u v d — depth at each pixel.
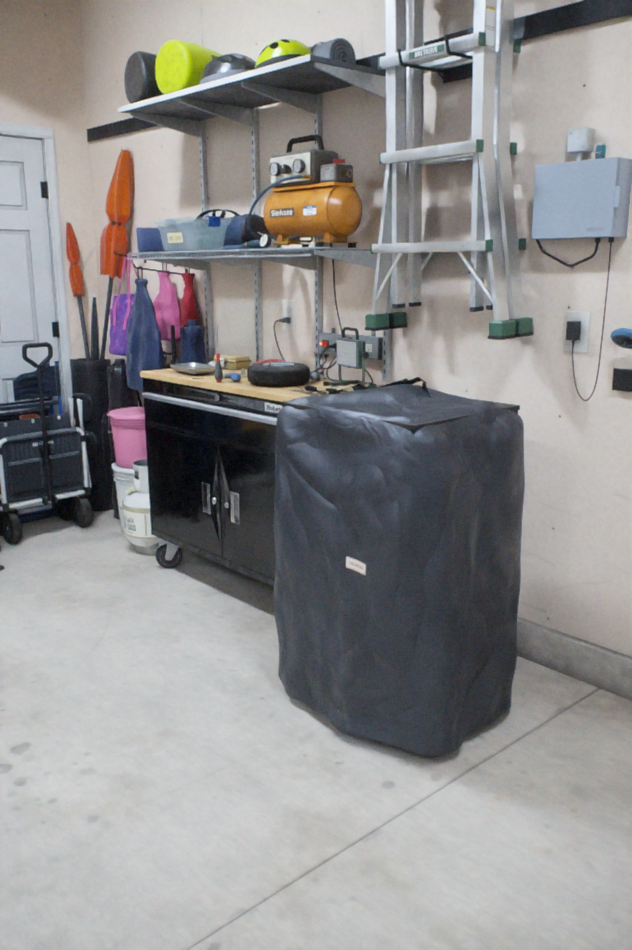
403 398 2.485
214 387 3.416
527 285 2.860
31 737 2.594
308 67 2.954
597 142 2.593
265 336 3.957
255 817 2.211
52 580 3.898
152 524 4.000
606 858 2.055
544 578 3.009
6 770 2.425
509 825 2.176
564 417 2.839
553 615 3.007
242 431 3.335
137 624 3.411
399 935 1.821
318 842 2.114
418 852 2.077
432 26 2.972
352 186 3.181
